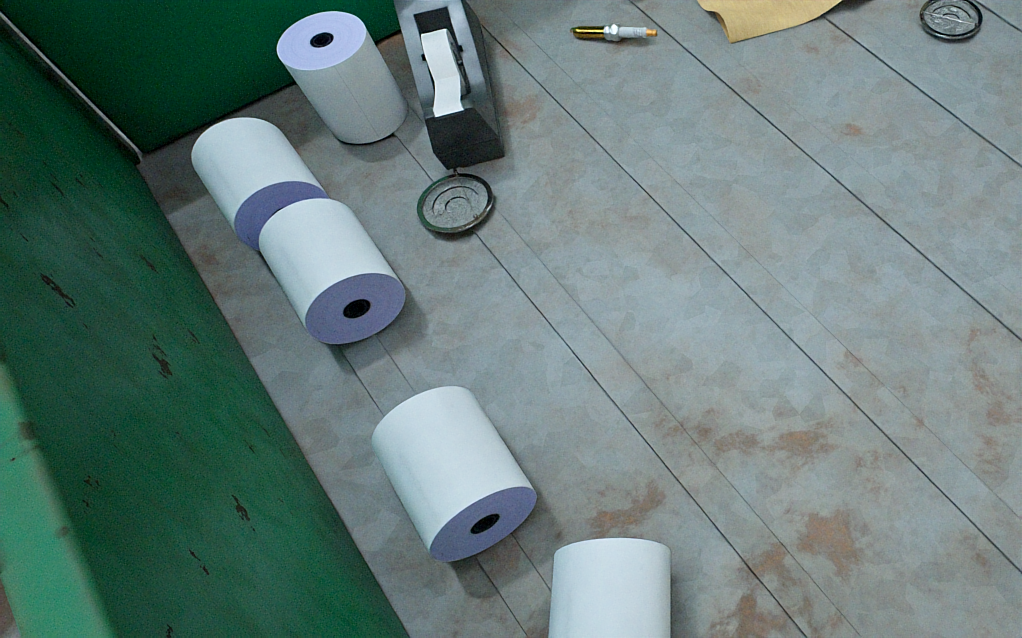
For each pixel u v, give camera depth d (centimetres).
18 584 22.9
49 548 23.4
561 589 43.2
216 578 30.0
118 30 59.5
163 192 64.7
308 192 59.0
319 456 53.1
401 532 50.5
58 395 28.4
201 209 63.8
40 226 37.7
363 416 54.6
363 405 55.0
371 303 55.5
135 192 59.1
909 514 51.1
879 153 66.7
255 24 65.4
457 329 58.1
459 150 64.0
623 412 54.4
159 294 47.5
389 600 48.4
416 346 57.4
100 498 26.4
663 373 56.3
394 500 51.6
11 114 45.0
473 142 63.8
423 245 62.0
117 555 25.0
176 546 28.9
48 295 33.3
